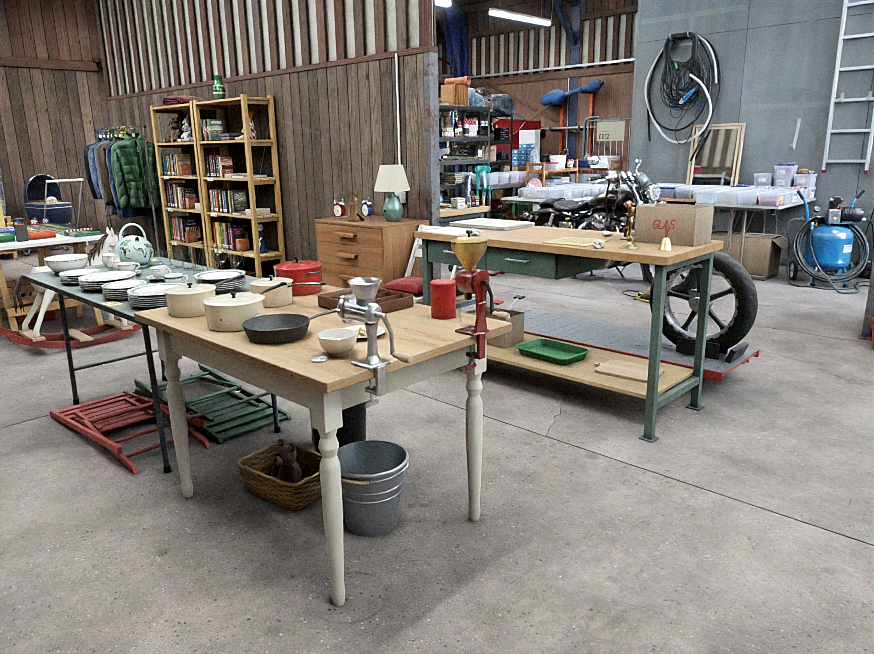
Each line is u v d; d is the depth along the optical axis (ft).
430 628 6.428
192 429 10.736
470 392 7.784
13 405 12.345
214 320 7.402
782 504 8.474
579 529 8.019
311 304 8.637
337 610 6.704
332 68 16.798
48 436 10.963
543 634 6.318
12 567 7.510
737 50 24.356
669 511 8.367
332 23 16.633
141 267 12.156
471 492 8.127
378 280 6.116
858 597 6.736
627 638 6.245
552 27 39.983
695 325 16.722
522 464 9.671
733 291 11.831
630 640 6.220
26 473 9.711
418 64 14.787
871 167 22.233
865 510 8.299
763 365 13.673
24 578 7.311
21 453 10.362
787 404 11.648
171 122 21.757
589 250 10.307
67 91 31.295
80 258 11.562
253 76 19.186
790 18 22.998
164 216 22.689
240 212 19.539
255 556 7.620
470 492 8.135
